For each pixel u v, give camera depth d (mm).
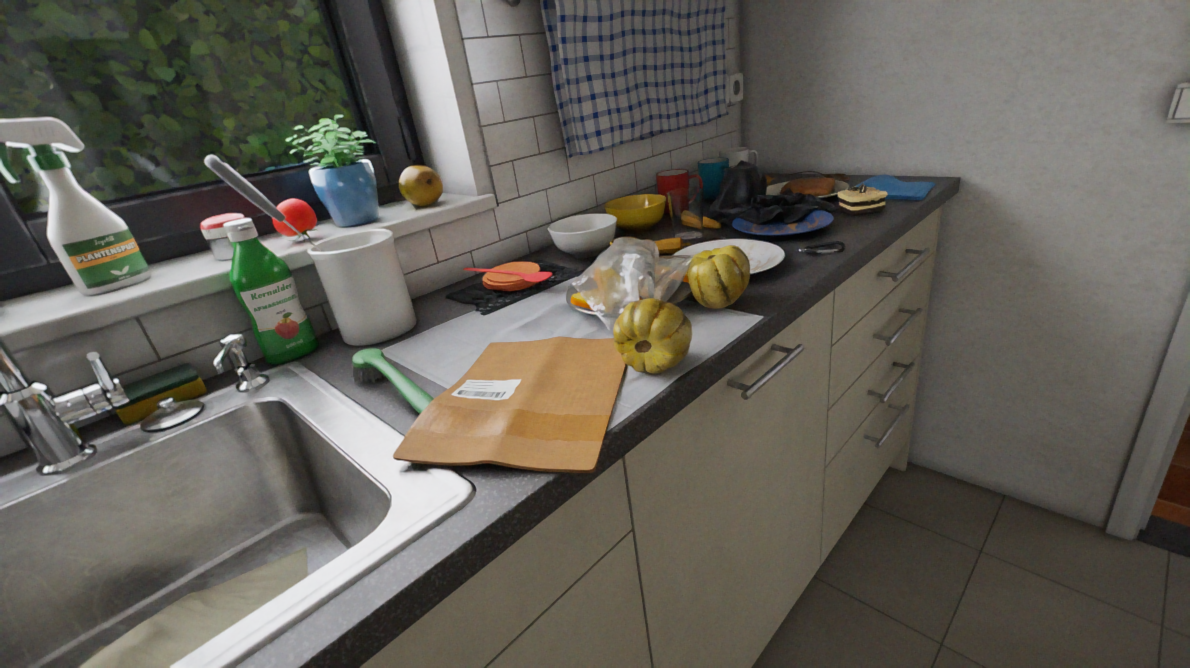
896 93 1409
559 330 837
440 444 585
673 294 881
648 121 1303
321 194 956
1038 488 1552
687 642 890
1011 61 1238
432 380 744
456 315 950
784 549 1121
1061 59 1183
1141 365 1293
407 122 1155
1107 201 1221
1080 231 1271
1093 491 1463
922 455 1748
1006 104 1272
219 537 759
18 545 624
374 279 843
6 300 807
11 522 617
